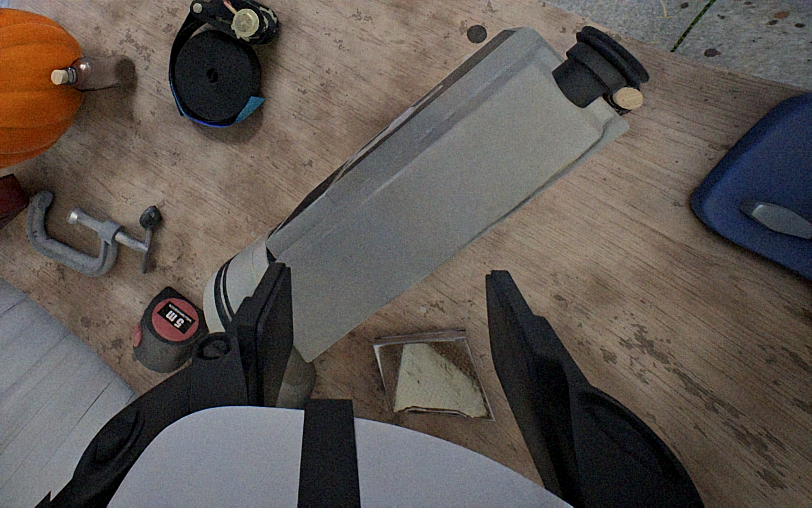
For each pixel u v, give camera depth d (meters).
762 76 1.072
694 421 0.381
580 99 0.169
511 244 0.409
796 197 0.349
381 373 0.431
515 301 0.125
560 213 0.396
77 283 0.560
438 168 0.180
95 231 0.552
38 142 0.466
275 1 0.478
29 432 0.500
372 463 0.077
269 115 0.481
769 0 1.070
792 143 0.348
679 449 0.385
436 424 0.430
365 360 0.450
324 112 0.462
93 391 0.532
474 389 0.407
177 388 0.109
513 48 0.198
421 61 0.433
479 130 0.176
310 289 0.191
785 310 0.365
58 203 0.570
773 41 1.068
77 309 0.559
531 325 0.115
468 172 0.177
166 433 0.085
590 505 0.087
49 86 0.454
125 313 0.538
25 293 0.583
